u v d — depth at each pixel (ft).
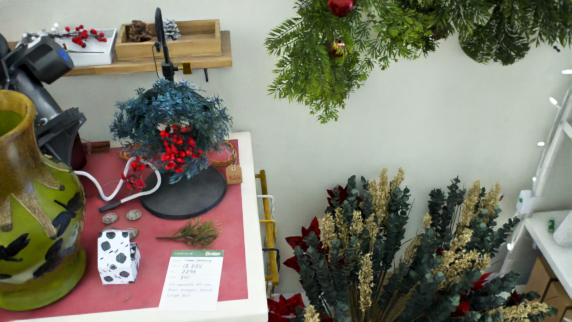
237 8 3.836
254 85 4.215
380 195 4.532
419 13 3.489
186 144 3.543
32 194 2.707
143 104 3.233
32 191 2.708
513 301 4.335
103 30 3.773
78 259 3.224
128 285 3.174
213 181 3.832
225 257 3.337
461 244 4.287
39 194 2.741
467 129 4.696
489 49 4.011
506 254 5.738
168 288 3.154
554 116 4.714
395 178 4.668
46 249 2.757
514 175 5.077
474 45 4.031
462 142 4.775
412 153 4.788
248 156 4.120
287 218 5.089
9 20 3.713
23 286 2.900
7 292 2.950
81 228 2.994
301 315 3.488
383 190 4.606
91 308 3.050
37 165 2.744
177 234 3.491
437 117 4.585
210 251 3.374
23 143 2.587
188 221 3.548
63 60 3.187
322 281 4.227
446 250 4.493
